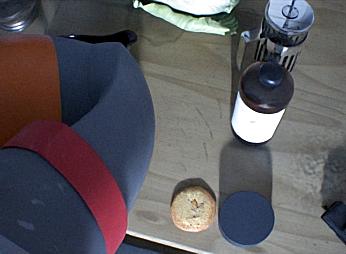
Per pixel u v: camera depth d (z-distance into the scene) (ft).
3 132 0.806
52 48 0.906
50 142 0.627
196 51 2.369
